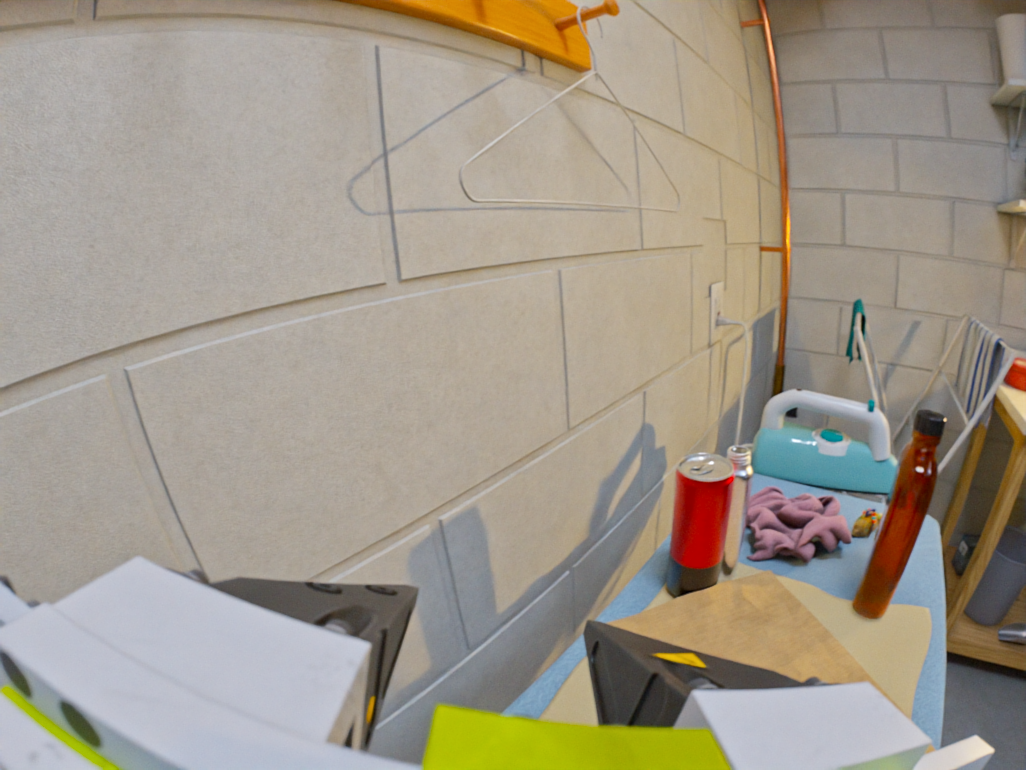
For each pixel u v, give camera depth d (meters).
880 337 1.264
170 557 0.227
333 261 0.286
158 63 0.165
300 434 0.290
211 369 0.237
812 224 1.317
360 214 0.293
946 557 1.123
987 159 0.789
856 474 0.563
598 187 0.499
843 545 0.454
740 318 1.053
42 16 0.101
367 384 0.324
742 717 0.051
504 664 0.524
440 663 0.433
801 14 1.018
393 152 0.300
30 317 0.149
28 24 0.097
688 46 0.657
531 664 0.575
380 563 0.357
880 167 1.073
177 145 0.191
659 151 0.604
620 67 0.498
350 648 0.054
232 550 0.260
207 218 0.217
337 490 0.318
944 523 1.164
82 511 0.182
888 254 1.159
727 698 0.056
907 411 1.251
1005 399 0.757
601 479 0.617
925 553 0.396
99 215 0.168
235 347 0.247
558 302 0.481
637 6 0.514
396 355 0.339
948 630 0.839
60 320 0.163
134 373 0.201
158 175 0.188
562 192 0.451
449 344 0.376
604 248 0.527
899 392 1.259
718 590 0.411
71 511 0.177
